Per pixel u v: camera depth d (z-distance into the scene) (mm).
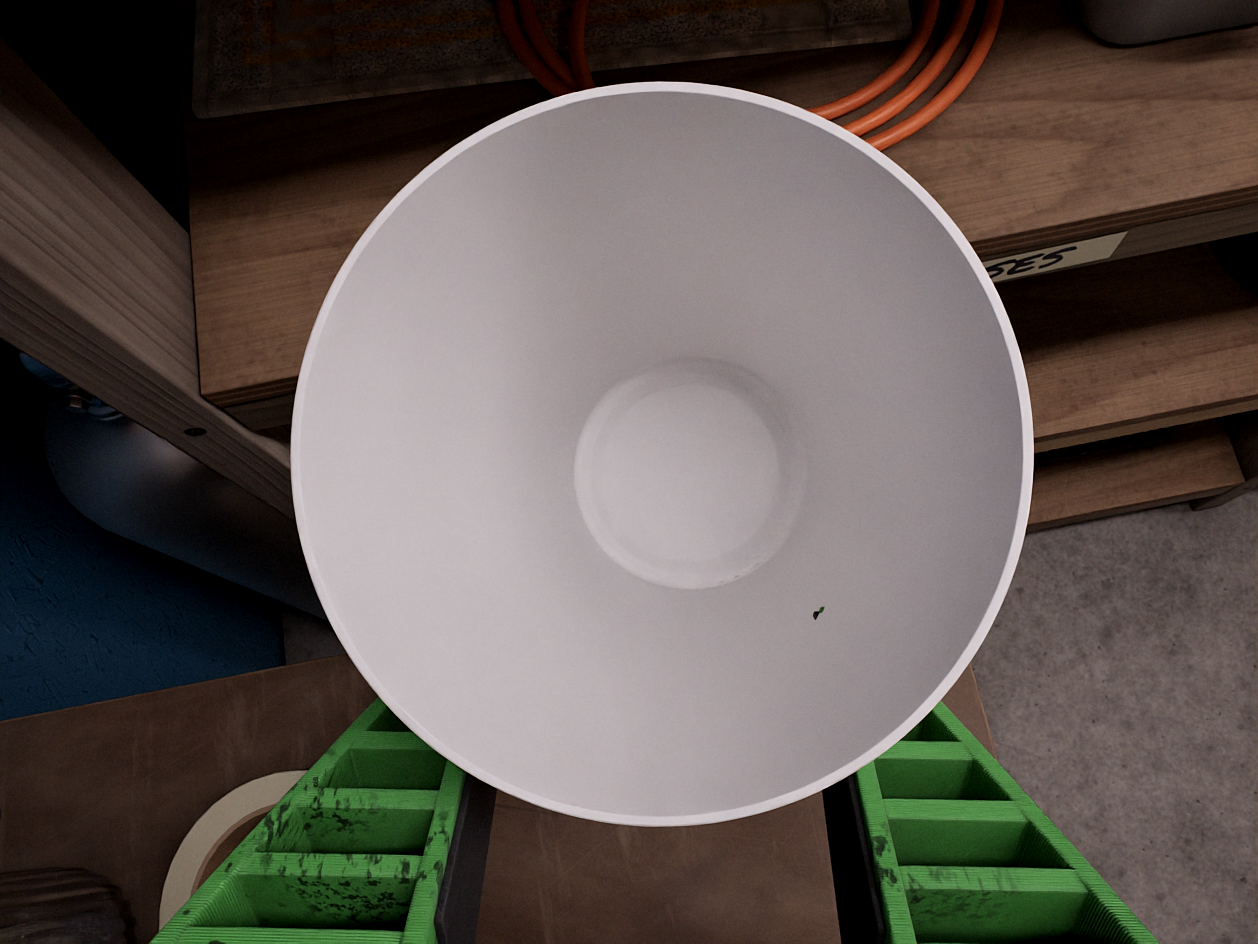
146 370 431
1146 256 851
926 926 132
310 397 128
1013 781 141
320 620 1354
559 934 411
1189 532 1312
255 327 472
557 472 229
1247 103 471
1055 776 1242
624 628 198
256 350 469
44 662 829
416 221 131
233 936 121
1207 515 1317
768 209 149
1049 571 1310
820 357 191
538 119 125
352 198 488
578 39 487
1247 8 465
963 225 463
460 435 175
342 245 481
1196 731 1245
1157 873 1205
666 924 409
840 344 177
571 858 418
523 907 414
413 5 512
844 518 196
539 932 411
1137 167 466
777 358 214
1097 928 126
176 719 445
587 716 151
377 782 152
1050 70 483
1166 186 462
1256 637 1271
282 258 481
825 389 201
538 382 202
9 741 447
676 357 239
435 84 498
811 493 230
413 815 139
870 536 175
